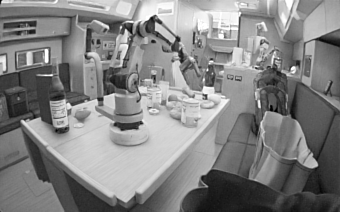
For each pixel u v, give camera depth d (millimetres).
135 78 577
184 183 1429
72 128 674
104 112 651
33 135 533
